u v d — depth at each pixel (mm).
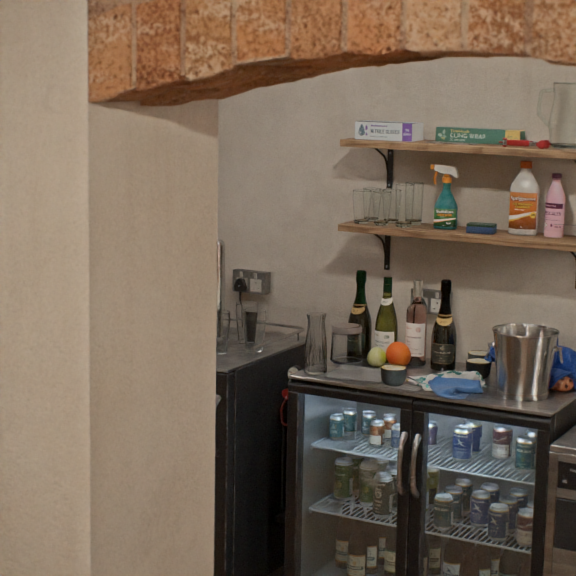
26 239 1907
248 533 4775
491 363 4821
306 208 5088
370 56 1745
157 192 1993
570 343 4671
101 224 1878
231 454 4612
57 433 1930
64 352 1903
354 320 4810
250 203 5201
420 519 4403
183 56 1742
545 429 4154
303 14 1647
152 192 1981
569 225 4614
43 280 1903
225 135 5212
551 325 4695
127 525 2009
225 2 1697
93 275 1873
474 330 4834
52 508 1954
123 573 2012
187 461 2142
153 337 2021
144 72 1769
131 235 1945
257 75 1791
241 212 5226
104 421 1931
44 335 1916
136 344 1983
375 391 4432
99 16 1790
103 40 1792
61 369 1910
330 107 4982
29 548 1985
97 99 1815
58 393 1918
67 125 1845
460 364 4773
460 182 4781
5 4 1866
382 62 1876
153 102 1915
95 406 1908
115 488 1972
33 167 1883
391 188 4904
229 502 4632
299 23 1651
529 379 4258
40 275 1904
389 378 4411
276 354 4837
